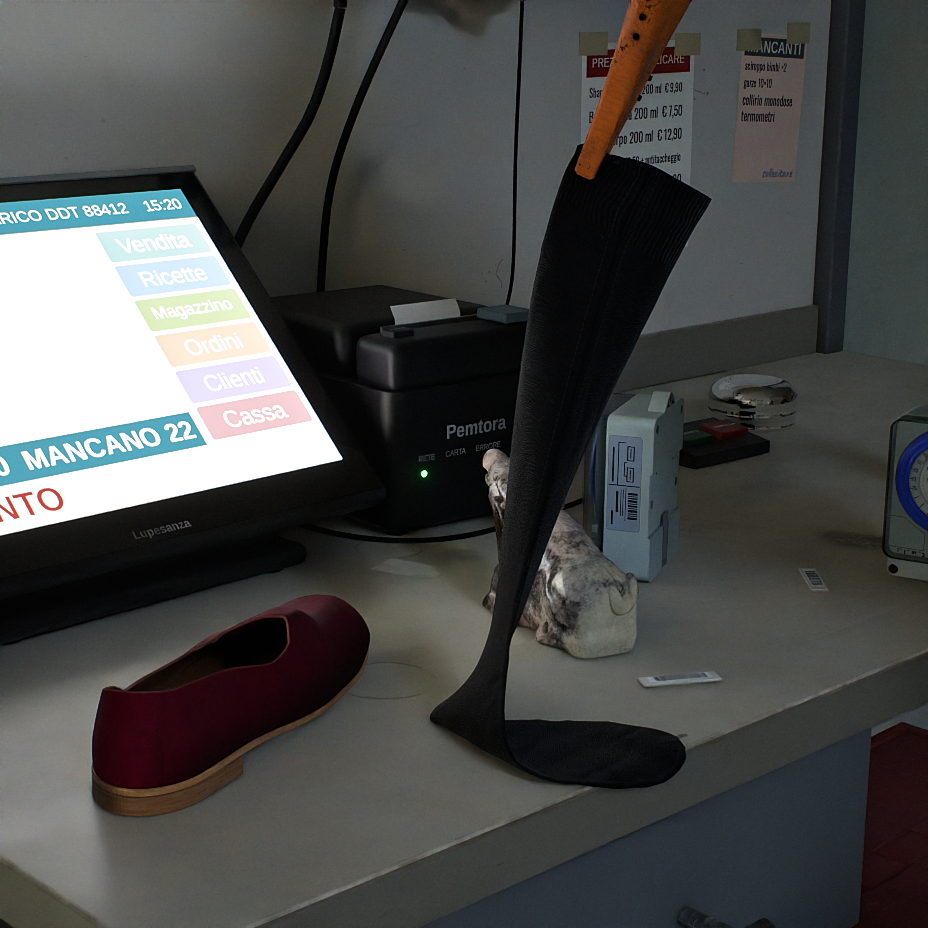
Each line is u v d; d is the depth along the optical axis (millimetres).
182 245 1232
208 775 834
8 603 1030
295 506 1146
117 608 1069
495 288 1573
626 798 873
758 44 1752
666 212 885
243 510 1121
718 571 1177
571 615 1013
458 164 1517
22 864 774
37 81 1239
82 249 1181
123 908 738
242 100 1357
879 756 1760
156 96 1305
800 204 1847
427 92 1479
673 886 930
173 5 1301
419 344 1214
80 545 1042
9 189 1179
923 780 1708
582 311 877
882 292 2000
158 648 1027
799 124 1820
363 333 1249
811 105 1829
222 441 1145
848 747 1019
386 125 1456
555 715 939
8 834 801
